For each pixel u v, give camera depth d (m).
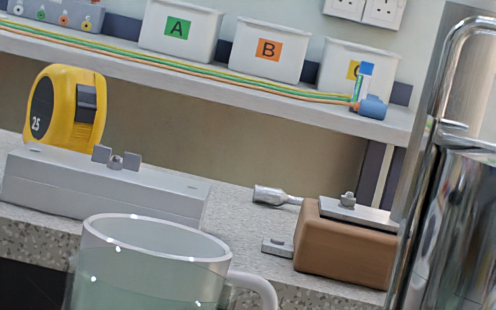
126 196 0.723
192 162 2.555
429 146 0.507
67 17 2.410
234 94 1.921
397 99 2.507
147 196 0.722
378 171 2.488
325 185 2.561
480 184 0.476
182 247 0.626
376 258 0.725
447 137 0.507
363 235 0.723
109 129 2.544
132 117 2.538
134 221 0.622
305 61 2.494
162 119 2.539
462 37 0.503
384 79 2.319
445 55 0.505
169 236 0.627
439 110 0.509
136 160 0.750
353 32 2.500
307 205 0.776
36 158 0.723
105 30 2.487
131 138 2.547
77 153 0.776
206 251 0.617
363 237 0.723
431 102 0.510
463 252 0.481
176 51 2.311
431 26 2.496
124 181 0.721
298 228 0.770
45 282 0.730
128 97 2.530
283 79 2.320
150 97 2.530
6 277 0.730
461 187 0.484
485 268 0.474
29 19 2.404
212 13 2.297
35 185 0.722
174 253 0.628
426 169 0.527
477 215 0.476
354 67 2.313
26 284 0.731
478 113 0.738
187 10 2.296
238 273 0.602
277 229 0.847
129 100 2.532
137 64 1.946
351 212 0.752
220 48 2.491
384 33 2.499
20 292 0.732
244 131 2.541
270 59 2.312
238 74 2.270
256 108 1.925
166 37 2.307
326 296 0.694
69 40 2.064
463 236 0.481
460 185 0.485
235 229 0.811
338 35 2.501
